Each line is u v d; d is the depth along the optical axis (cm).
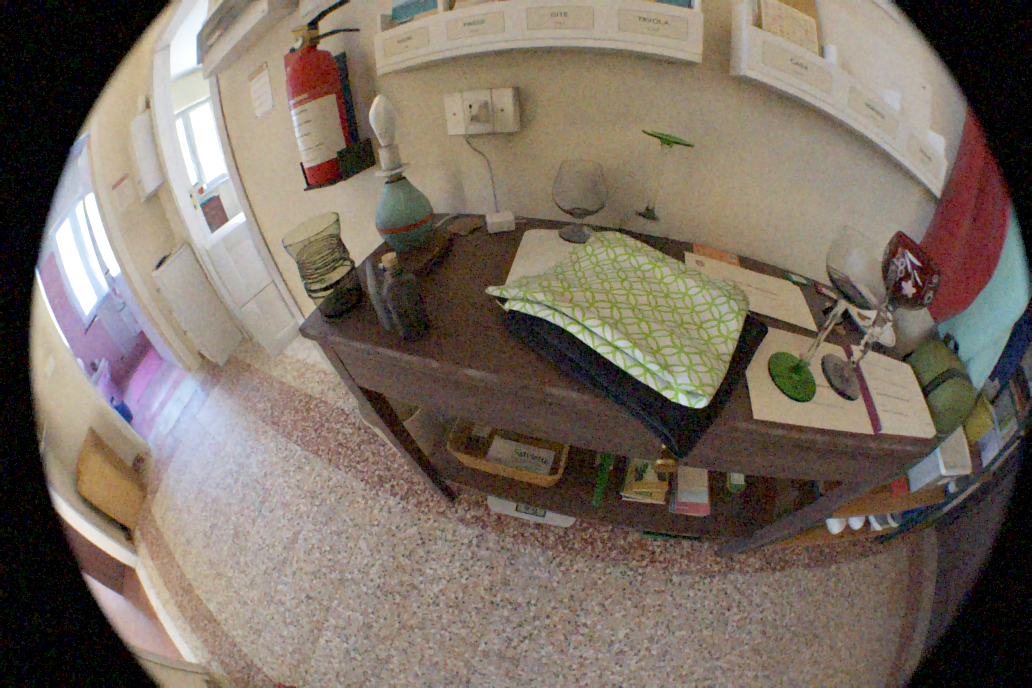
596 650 61.3
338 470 101.2
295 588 66.9
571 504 74.9
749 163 35.4
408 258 42.1
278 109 43.1
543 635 65.8
